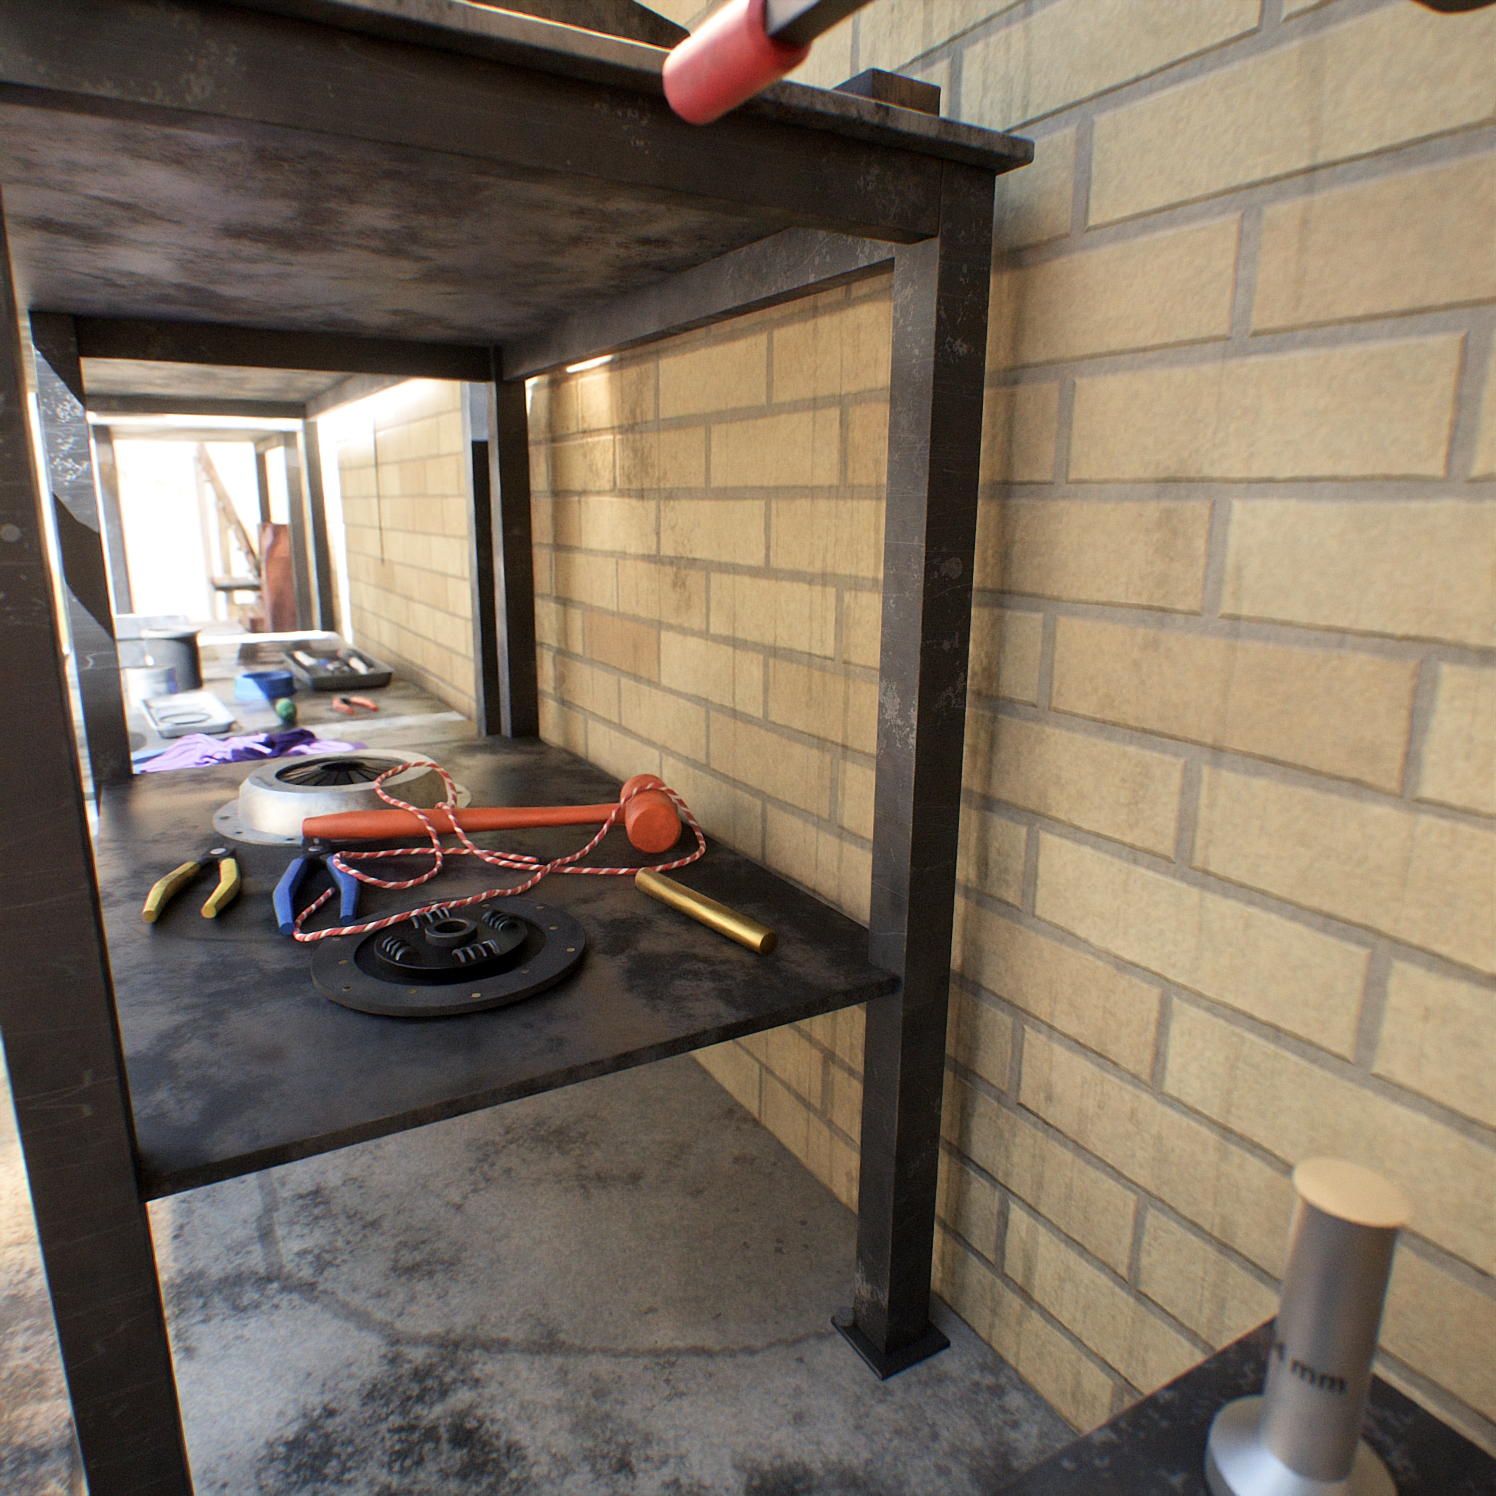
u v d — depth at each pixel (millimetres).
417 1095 542
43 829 413
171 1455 493
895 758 654
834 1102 905
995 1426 692
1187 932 567
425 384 1830
